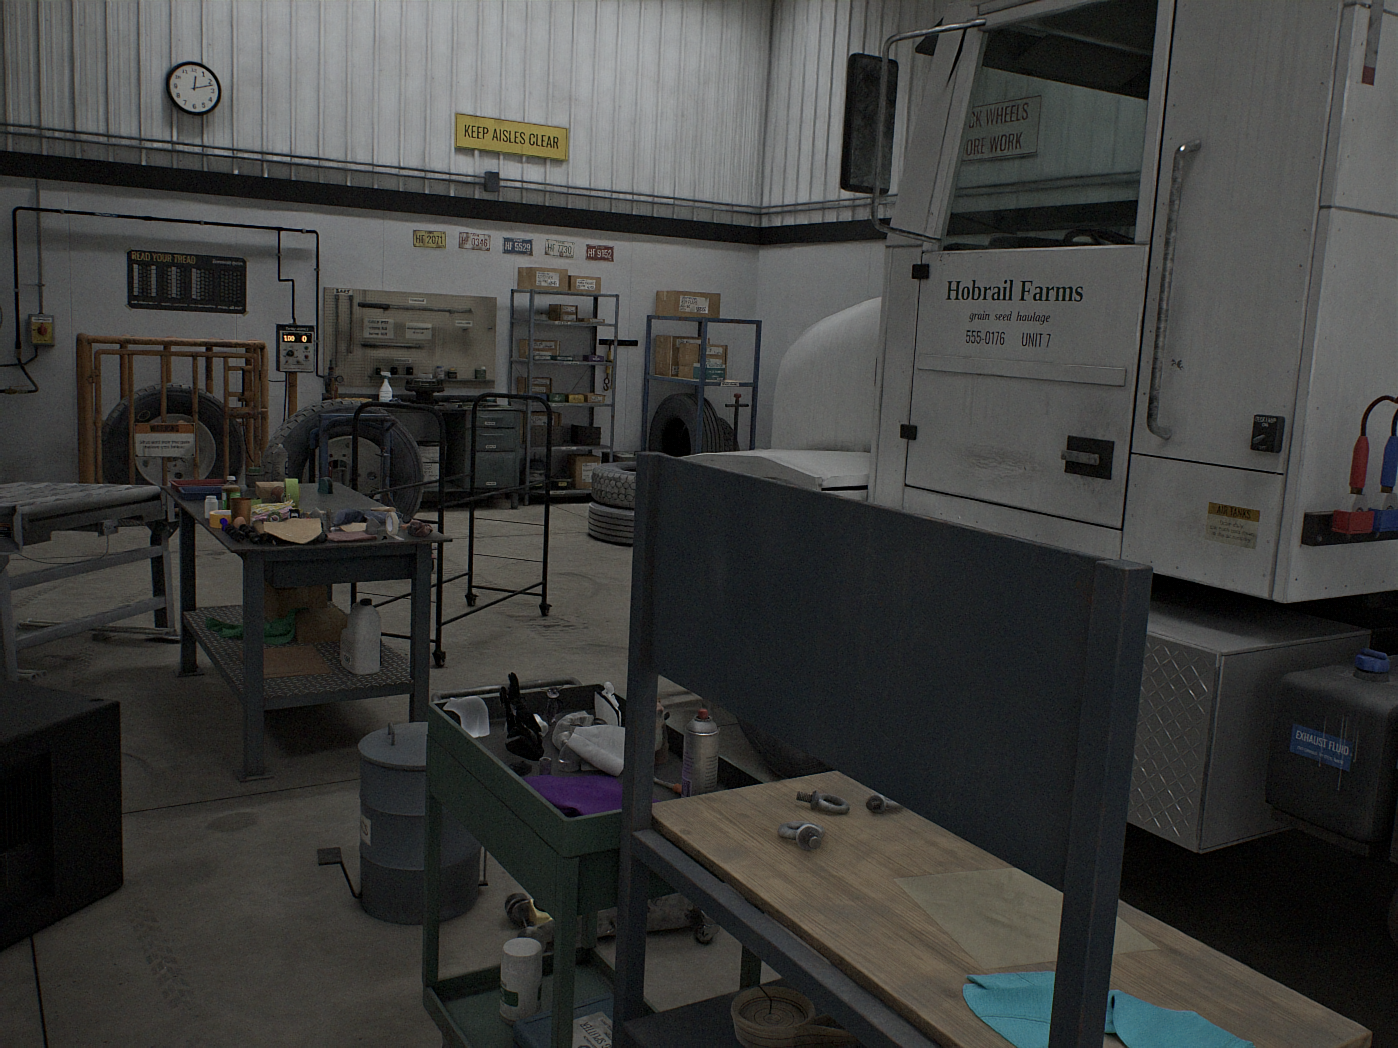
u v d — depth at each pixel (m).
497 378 11.483
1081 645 1.266
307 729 5.053
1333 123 2.919
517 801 2.298
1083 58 4.170
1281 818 3.049
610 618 7.194
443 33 10.749
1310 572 3.102
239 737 4.920
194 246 9.979
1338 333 3.012
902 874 1.931
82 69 9.390
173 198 9.847
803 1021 2.080
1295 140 3.002
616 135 11.708
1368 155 2.967
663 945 3.446
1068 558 1.277
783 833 2.022
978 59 3.941
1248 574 3.150
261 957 3.276
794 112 12.139
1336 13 2.903
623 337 12.091
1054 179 9.279
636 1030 2.120
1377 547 3.241
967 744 1.414
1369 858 4.291
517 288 11.336
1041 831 1.322
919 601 1.477
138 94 9.609
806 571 1.670
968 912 1.812
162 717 5.109
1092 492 3.566
